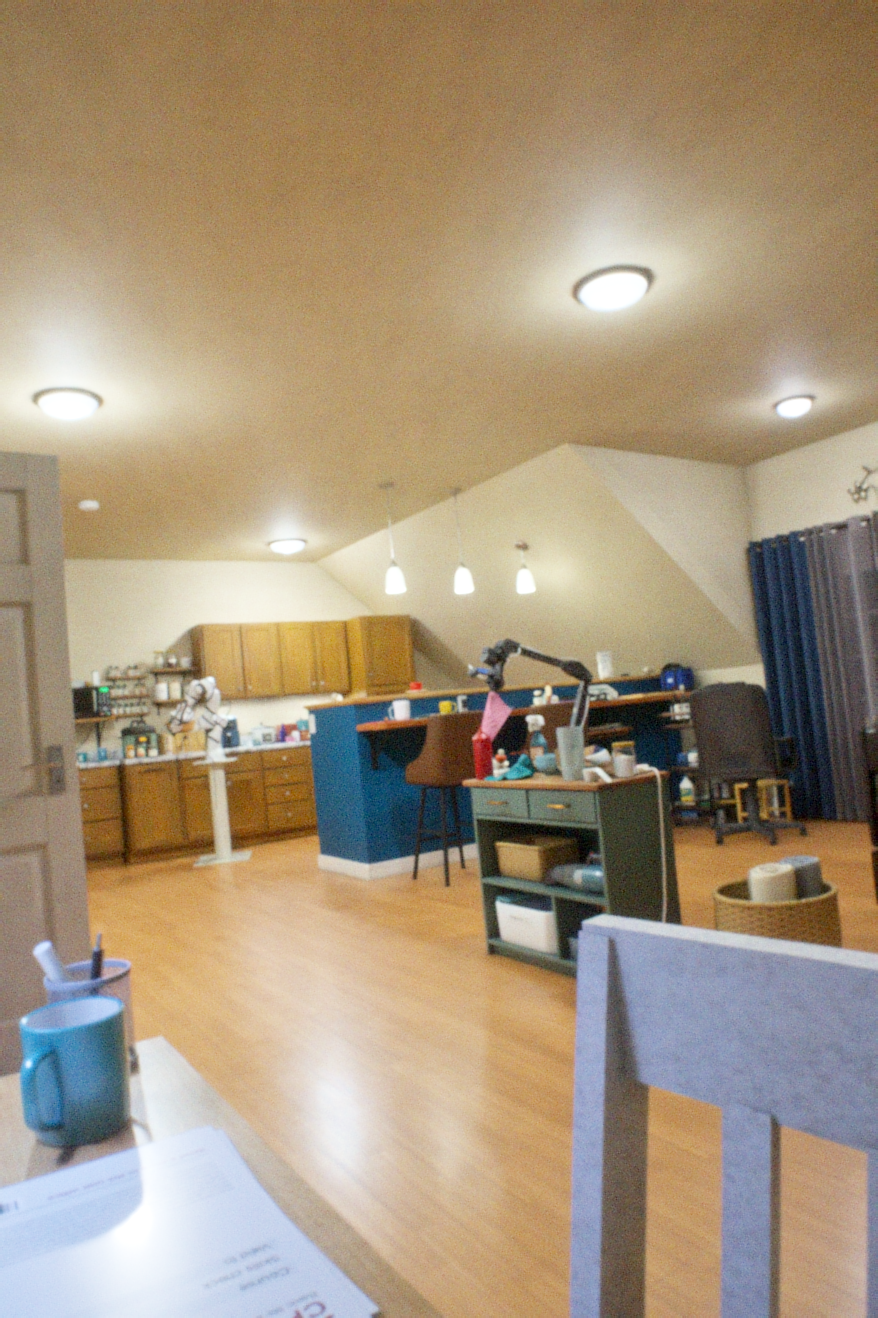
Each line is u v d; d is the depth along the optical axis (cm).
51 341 352.3
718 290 364.6
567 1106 218.5
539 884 342.5
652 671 736.4
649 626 701.2
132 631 796.4
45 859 261.5
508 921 354.5
